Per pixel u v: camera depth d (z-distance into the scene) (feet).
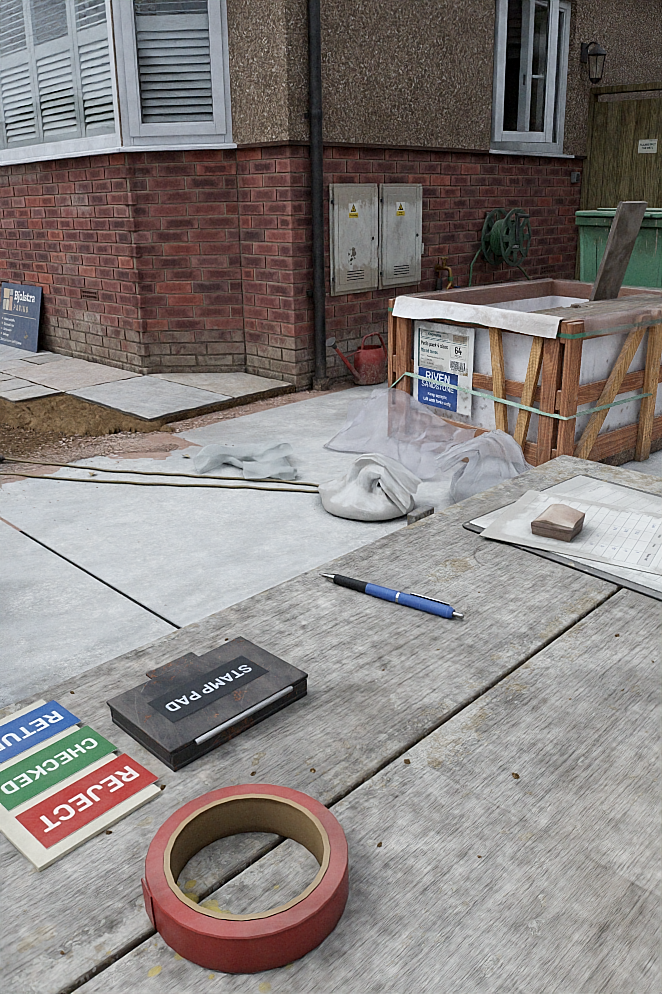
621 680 1.832
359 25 14.288
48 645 6.837
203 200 15.192
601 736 1.644
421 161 16.470
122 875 1.320
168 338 16.125
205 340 16.134
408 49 15.319
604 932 1.196
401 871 1.323
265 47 13.585
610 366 10.409
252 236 15.163
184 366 16.341
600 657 1.926
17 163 17.654
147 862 1.247
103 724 1.712
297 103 13.716
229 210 15.254
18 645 6.840
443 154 16.889
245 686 1.746
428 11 15.463
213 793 1.396
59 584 7.923
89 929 1.217
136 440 12.497
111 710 1.704
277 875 1.319
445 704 1.763
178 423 13.459
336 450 11.902
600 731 1.660
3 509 9.865
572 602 2.188
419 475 10.801
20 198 18.302
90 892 1.286
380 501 9.306
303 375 15.465
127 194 15.179
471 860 1.341
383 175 15.741
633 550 2.455
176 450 12.034
